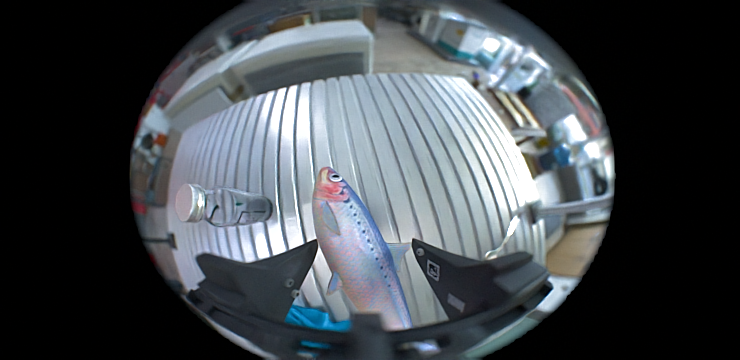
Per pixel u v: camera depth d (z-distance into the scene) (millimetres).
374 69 1513
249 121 274
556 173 1153
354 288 71
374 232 105
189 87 268
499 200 233
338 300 167
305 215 213
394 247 107
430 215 221
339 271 77
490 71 1782
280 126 277
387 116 283
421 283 182
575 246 450
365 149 255
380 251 95
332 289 68
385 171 243
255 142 254
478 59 1850
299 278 68
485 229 213
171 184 206
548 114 1036
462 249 208
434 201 229
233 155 243
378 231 110
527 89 1031
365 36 337
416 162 262
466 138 285
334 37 326
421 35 2158
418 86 327
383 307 66
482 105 329
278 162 251
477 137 288
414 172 244
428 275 76
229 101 436
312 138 273
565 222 915
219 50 1013
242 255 183
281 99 298
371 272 81
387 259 94
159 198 781
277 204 217
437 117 291
